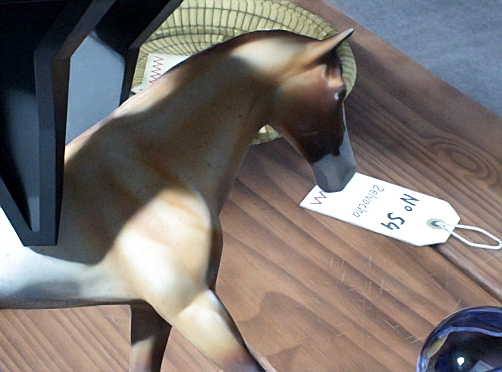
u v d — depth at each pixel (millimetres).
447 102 801
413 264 663
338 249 670
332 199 704
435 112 790
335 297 637
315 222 688
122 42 425
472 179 732
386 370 596
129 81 433
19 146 373
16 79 367
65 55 358
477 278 662
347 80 754
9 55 365
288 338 610
